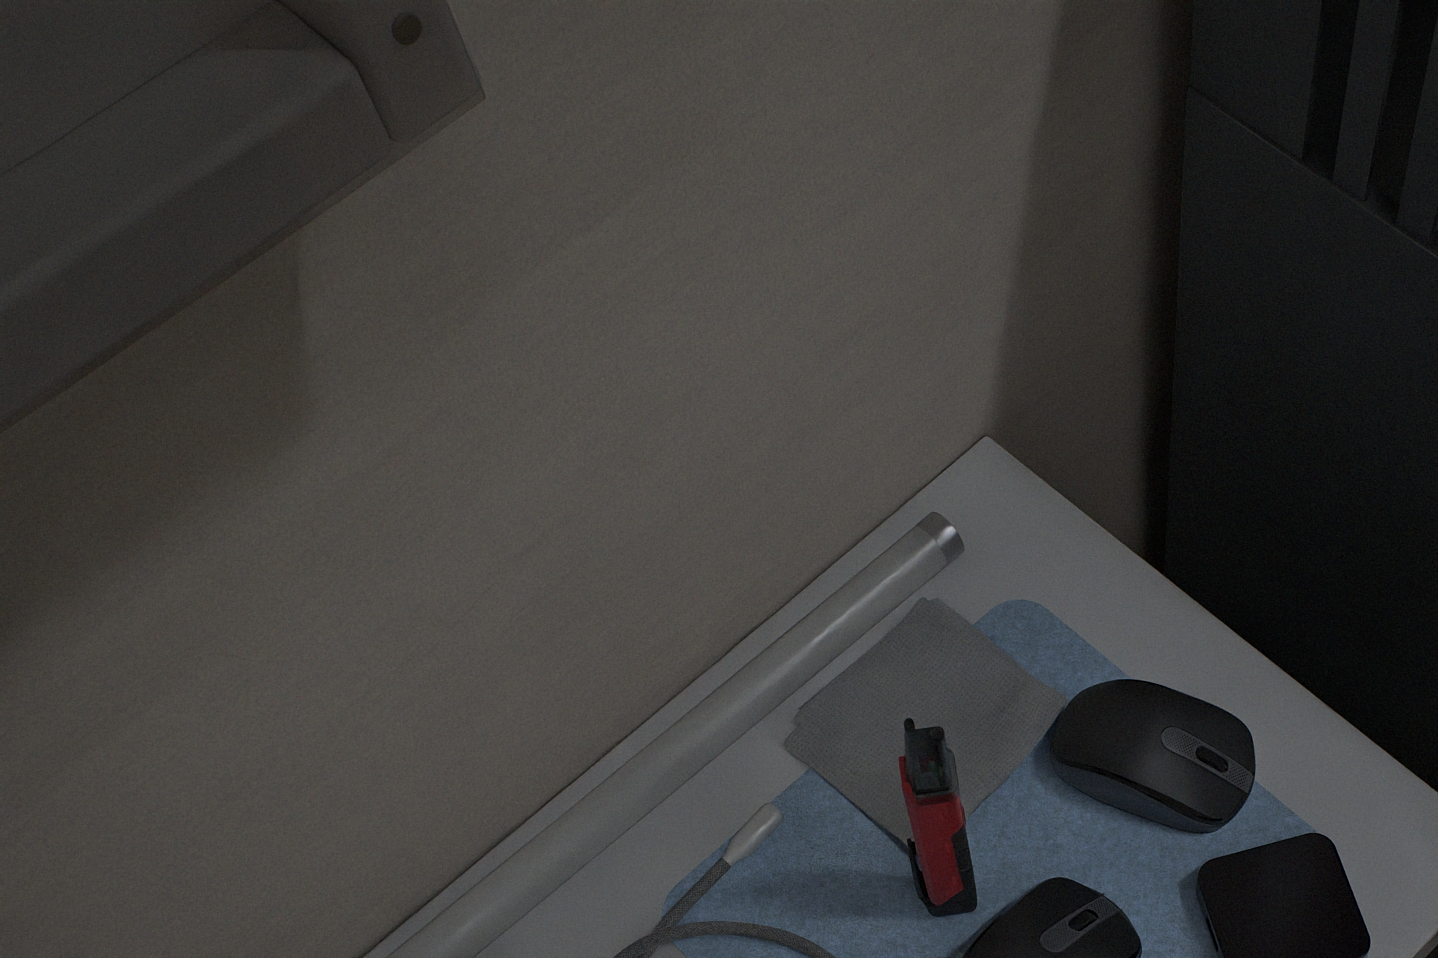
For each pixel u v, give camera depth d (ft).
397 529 2.280
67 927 2.322
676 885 2.845
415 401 2.162
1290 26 2.483
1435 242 2.579
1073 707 2.840
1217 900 2.728
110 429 1.884
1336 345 2.888
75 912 2.315
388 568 2.314
